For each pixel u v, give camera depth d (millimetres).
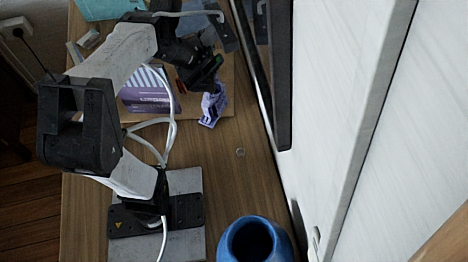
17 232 1817
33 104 2203
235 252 821
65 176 970
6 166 2006
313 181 504
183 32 1179
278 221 874
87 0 1189
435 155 178
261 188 917
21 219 1849
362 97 216
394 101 208
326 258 491
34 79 2052
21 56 1995
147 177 746
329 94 332
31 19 1839
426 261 155
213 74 893
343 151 280
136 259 840
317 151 436
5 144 1877
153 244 854
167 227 862
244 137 992
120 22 706
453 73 150
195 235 858
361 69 208
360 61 207
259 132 997
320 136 404
